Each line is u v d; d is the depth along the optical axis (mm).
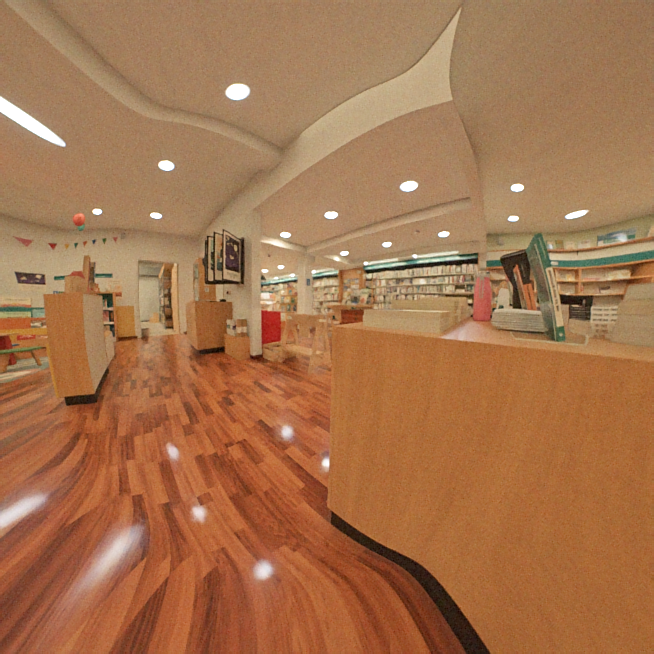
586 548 187
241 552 449
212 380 2025
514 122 1130
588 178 1609
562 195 1860
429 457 370
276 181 2208
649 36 932
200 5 711
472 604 271
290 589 338
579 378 180
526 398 245
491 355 292
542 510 203
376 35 763
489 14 756
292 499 728
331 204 2893
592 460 174
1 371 1444
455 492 319
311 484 812
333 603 317
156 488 657
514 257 680
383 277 6540
